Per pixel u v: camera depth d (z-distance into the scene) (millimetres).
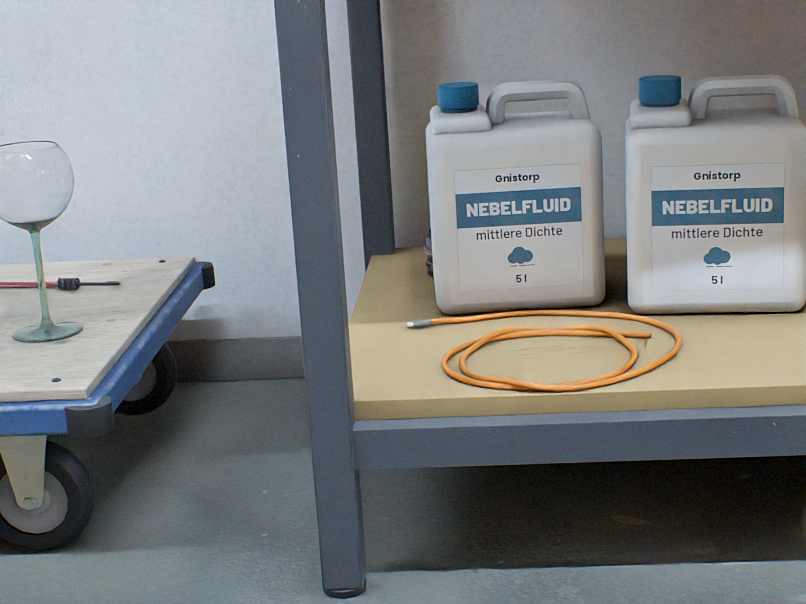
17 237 2010
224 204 1979
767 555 1424
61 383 1438
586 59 1897
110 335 1591
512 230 1584
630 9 1876
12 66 1944
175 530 1565
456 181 1568
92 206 1991
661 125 1523
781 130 1496
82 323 1644
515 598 1369
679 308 1562
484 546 1481
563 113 1659
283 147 1953
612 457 1339
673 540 1469
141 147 1964
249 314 2021
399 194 1961
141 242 2001
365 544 1503
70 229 2002
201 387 2025
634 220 1543
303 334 1319
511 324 1575
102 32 1924
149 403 1910
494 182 1569
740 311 1558
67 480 1498
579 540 1482
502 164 1564
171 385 1908
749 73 1889
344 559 1379
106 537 1558
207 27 1914
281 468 1718
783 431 1323
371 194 1892
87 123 1959
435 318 1584
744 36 1877
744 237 1528
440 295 1609
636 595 1360
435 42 1902
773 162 1503
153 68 1933
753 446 1328
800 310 1561
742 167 1508
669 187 1525
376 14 1828
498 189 1571
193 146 1960
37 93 1952
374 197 1893
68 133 1965
